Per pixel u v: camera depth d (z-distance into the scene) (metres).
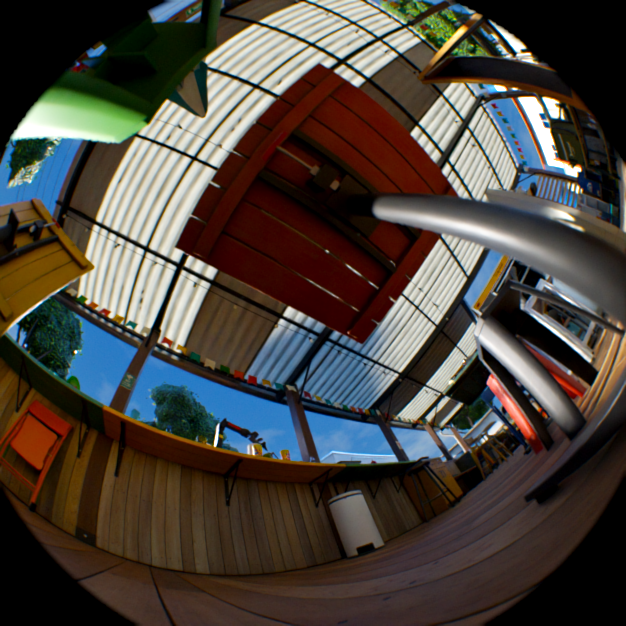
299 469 1.634
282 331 3.111
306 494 1.712
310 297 0.677
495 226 0.161
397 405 4.819
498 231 0.160
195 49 0.097
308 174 0.501
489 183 2.819
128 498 0.759
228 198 0.469
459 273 3.549
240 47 1.071
